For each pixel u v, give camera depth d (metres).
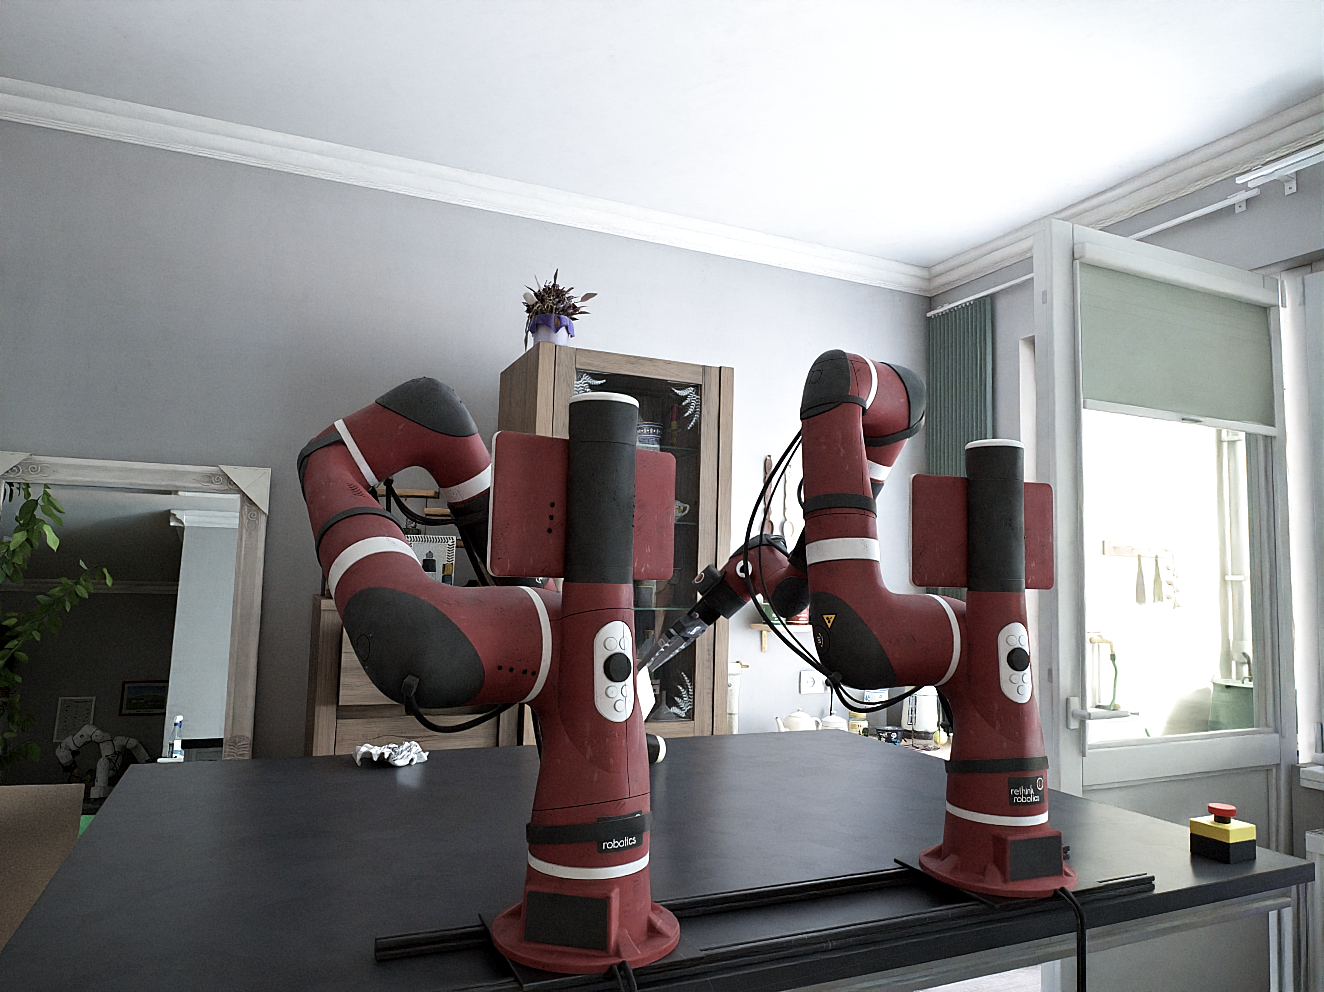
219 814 1.490
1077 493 2.059
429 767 1.901
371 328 2.771
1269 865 1.356
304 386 2.677
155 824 1.419
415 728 2.196
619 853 0.935
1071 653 2.014
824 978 0.993
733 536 3.249
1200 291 2.293
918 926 1.069
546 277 3.024
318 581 2.652
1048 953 1.145
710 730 2.501
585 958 0.892
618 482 0.996
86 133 2.478
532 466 0.991
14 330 2.378
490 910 1.106
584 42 2.139
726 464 2.583
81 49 2.204
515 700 1.004
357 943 0.995
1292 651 2.355
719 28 2.069
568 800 0.940
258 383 2.624
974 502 1.260
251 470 2.551
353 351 2.744
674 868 1.288
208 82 2.351
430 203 2.877
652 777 1.869
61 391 2.414
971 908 1.102
